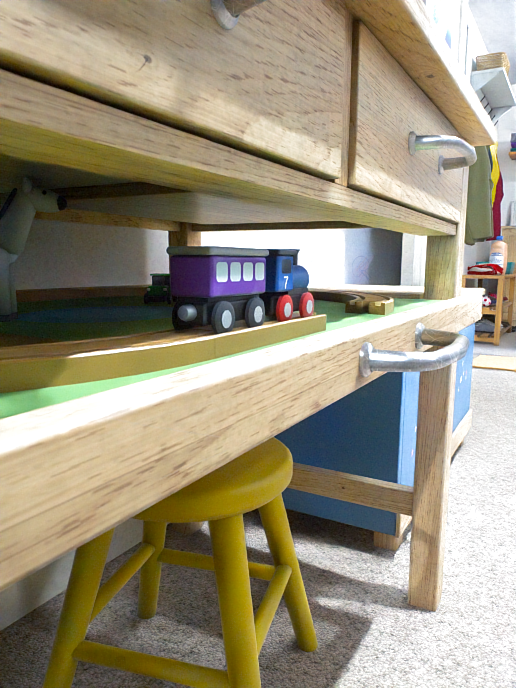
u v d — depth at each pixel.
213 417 0.188
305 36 0.307
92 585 0.583
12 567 0.122
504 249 3.772
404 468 0.998
